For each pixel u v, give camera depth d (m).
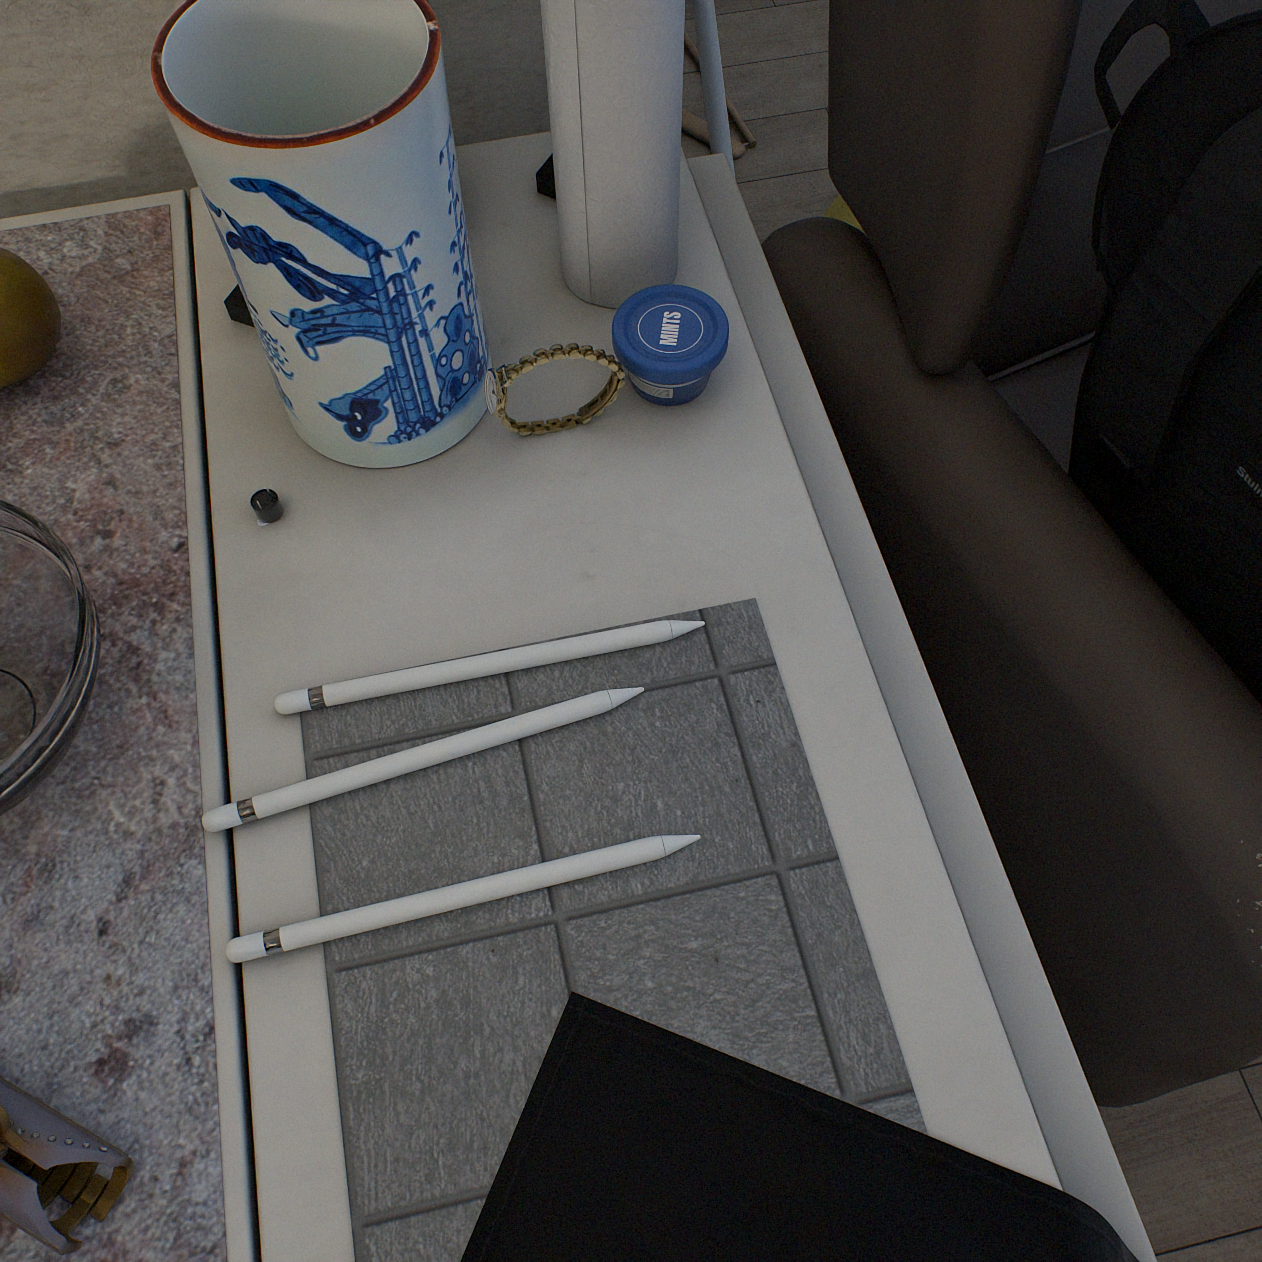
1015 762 0.797
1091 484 0.819
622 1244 0.389
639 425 0.555
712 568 0.517
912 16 0.643
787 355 0.620
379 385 0.498
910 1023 0.424
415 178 0.428
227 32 0.443
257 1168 0.403
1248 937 0.640
